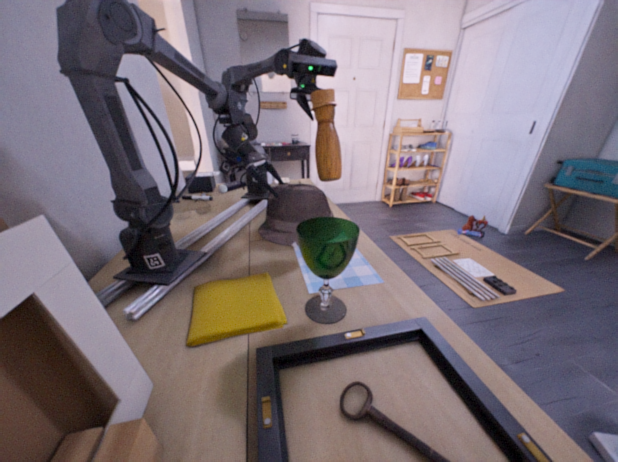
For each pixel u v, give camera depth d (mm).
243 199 944
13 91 416
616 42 1804
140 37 368
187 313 419
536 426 261
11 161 400
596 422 946
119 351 244
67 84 543
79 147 559
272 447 232
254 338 370
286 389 299
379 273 523
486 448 244
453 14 2666
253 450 244
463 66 2808
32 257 172
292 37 2453
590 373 1127
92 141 606
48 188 464
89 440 201
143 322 402
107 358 227
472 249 2189
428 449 236
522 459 228
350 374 316
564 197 2363
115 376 233
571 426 934
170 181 444
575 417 962
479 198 2756
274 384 299
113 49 340
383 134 3108
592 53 1803
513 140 2328
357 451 243
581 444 883
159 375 318
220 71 2452
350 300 445
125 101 790
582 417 962
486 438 252
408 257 2085
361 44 2607
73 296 201
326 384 305
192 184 1093
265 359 317
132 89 362
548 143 2088
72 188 524
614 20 1726
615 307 1515
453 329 382
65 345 219
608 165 1855
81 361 234
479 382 287
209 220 748
